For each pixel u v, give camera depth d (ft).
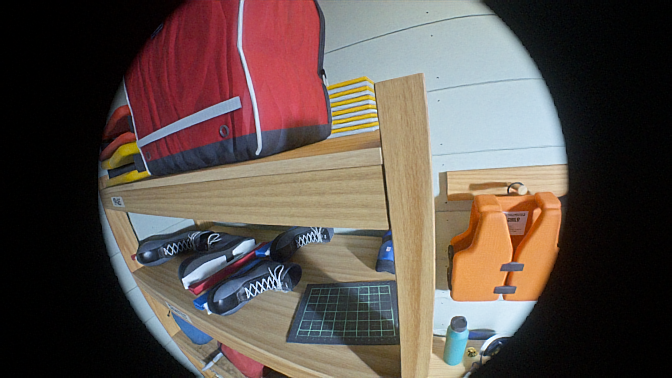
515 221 1.628
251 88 0.786
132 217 2.657
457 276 1.847
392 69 1.881
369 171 0.587
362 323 1.348
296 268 1.929
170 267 2.469
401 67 1.844
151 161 1.218
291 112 1.020
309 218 0.730
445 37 1.619
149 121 1.088
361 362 1.090
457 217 2.054
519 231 1.648
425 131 0.491
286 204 0.753
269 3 0.816
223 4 0.701
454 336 1.944
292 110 1.026
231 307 1.516
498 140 1.701
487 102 1.648
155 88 0.987
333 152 0.621
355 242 2.391
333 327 1.357
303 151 0.872
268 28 0.855
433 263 0.587
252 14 0.751
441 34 1.623
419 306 0.652
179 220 3.336
